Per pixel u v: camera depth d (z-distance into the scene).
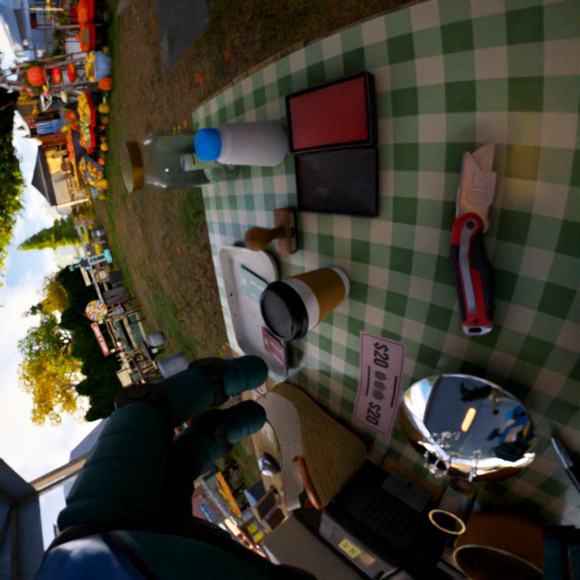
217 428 0.085
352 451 0.367
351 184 0.254
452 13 0.114
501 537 0.164
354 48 0.185
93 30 2.437
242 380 0.093
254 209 0.398
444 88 0.150
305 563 0.404
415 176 0.202
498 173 0.148
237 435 0.089
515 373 0.180
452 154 0.170
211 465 4.790
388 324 0.284
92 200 10.449
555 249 0.132
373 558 0.261
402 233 0.234
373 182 0.234
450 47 0.130
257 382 0.096
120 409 0.061
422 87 0.162
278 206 0.355
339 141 0.232
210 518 6.929
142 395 0.068
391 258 0.254
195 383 0.082
